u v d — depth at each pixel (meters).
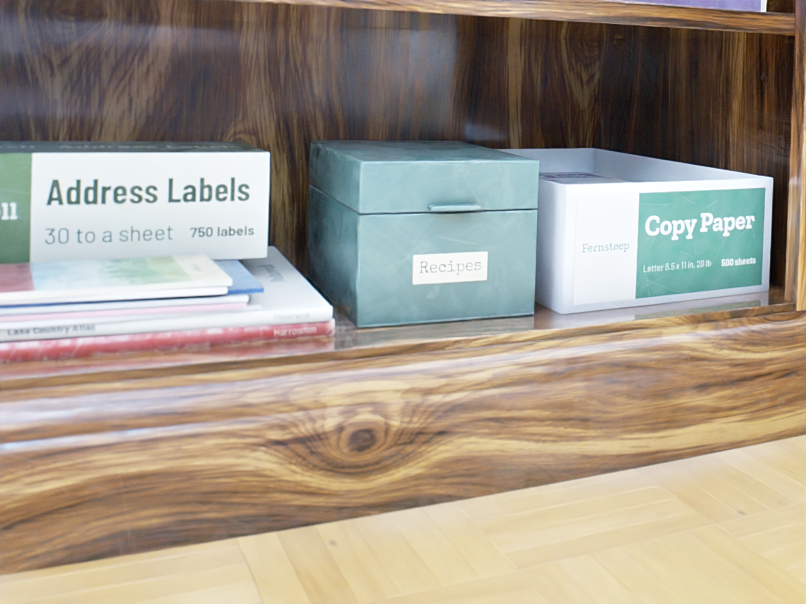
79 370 0.619
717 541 0.679
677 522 0.707
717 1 0.916
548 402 0.764
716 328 0.856
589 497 0.745
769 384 0.871
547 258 0.855
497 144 1.232
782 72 0.987
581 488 0.761
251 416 0.657
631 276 0.866
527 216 0.822
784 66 0.985
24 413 0.592
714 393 0.842
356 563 0.626
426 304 0.782
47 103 0.984
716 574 0.632
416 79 1.180
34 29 0.977
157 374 0.640
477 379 0.738
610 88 1.278
